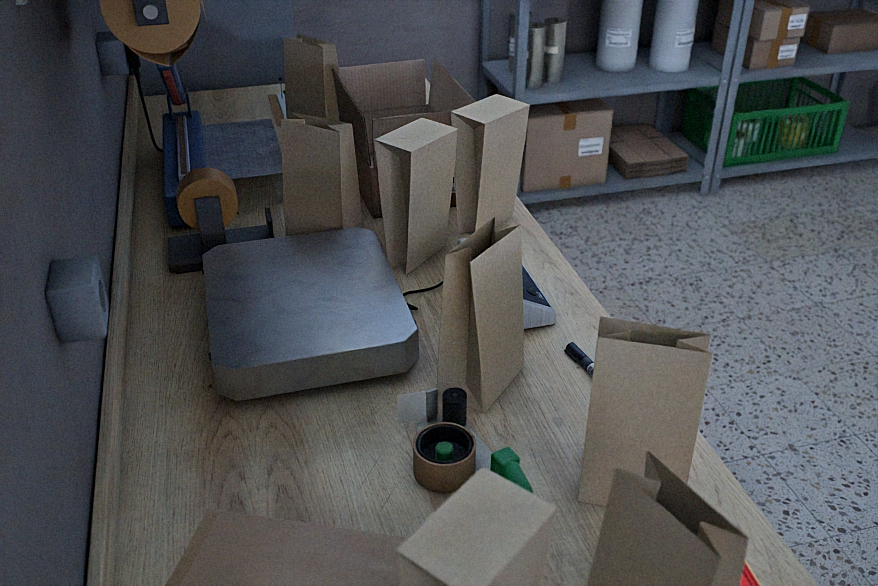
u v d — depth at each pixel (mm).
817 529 2152
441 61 3552
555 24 3247
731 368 2696
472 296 1165
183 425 1220
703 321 2911
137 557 1025
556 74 3353
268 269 1418
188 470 1145
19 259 864
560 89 3307
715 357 2744
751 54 3454
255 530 1056
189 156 1794
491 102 1602
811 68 3512
